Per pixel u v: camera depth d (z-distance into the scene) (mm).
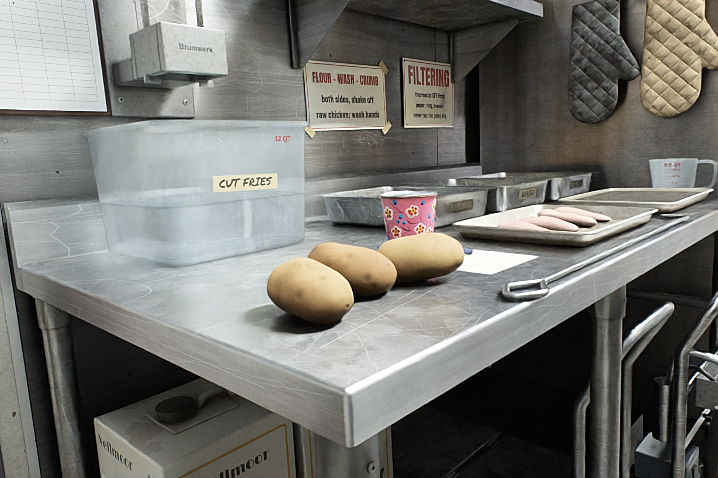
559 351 1773
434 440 1346
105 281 720
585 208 1076
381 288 564
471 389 1863
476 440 1337
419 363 404
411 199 716
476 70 1864
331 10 1192
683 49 1372
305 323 497
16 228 860
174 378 1132
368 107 1487
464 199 1073
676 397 1121
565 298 589
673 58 1389
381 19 1503
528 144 1741
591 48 1523
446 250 612
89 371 1008
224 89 1165
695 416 1521
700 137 1414
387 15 1489
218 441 816
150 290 656
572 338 1735
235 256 855
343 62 1411
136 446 809
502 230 859
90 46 943
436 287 602
